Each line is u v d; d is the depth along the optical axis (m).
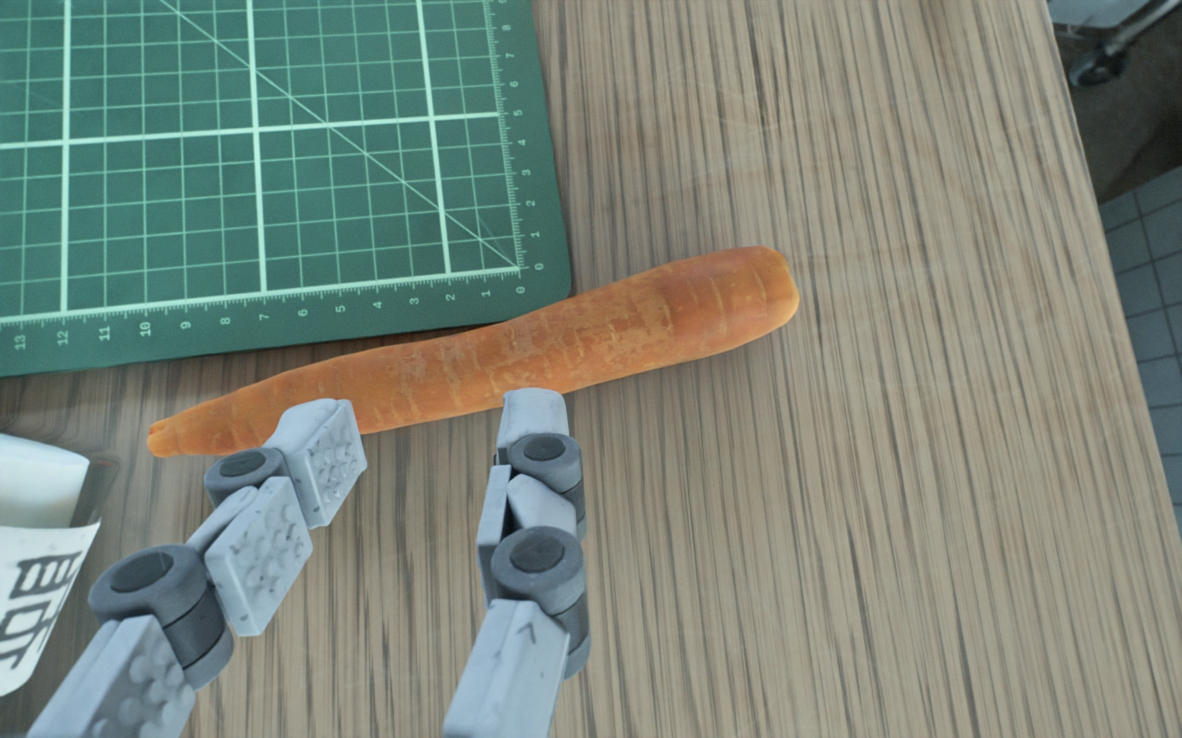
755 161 0.197
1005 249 0.201
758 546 0.172
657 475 0.173
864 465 0.181
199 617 0.086
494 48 0.189
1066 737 0.171
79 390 0.161
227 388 0.165
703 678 0.164
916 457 0.183
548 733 0.070
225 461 0.108
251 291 0.166
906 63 0.211
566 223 0.186
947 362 0.190
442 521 0.164
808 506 0.176
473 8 0.191
